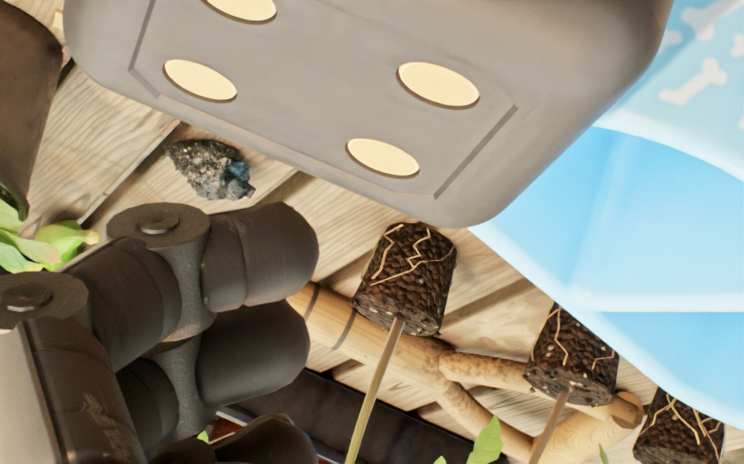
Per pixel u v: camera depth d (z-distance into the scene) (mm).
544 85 445
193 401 274
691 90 599
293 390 1240
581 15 433
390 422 1260
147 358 268
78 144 1013
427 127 491
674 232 733
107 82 532
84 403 215
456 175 510
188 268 257
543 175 737
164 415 268
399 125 496
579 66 438
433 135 495
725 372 823
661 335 798
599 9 434
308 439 286
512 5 432
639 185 755
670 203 740
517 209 729
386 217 961
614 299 744
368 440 1251
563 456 1128
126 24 492
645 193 751
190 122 539
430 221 546
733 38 602
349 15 448
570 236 752
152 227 258
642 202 750
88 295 240
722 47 602
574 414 1112
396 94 479
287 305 281
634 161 761
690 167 740
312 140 524
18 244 857
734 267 707
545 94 449
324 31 460
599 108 459
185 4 472
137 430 262
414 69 465
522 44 437
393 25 442
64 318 235
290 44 473
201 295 260
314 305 1078
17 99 861
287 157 538
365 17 443
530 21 434
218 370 273
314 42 468
